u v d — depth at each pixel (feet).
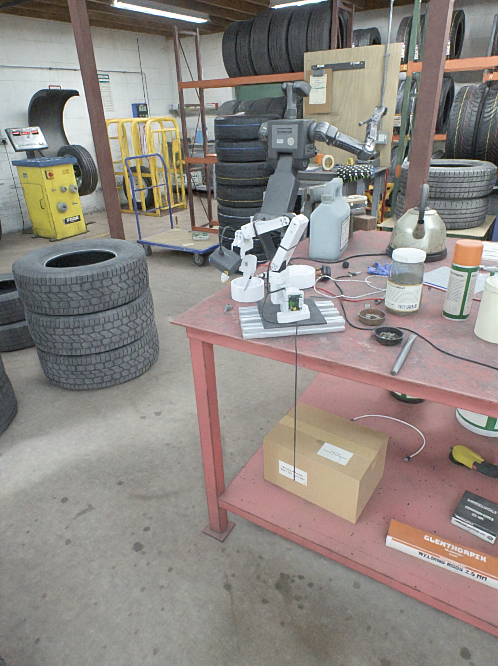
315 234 5.263
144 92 23.690
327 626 4.329
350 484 4.407
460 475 5.146
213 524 5.252
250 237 3.574
